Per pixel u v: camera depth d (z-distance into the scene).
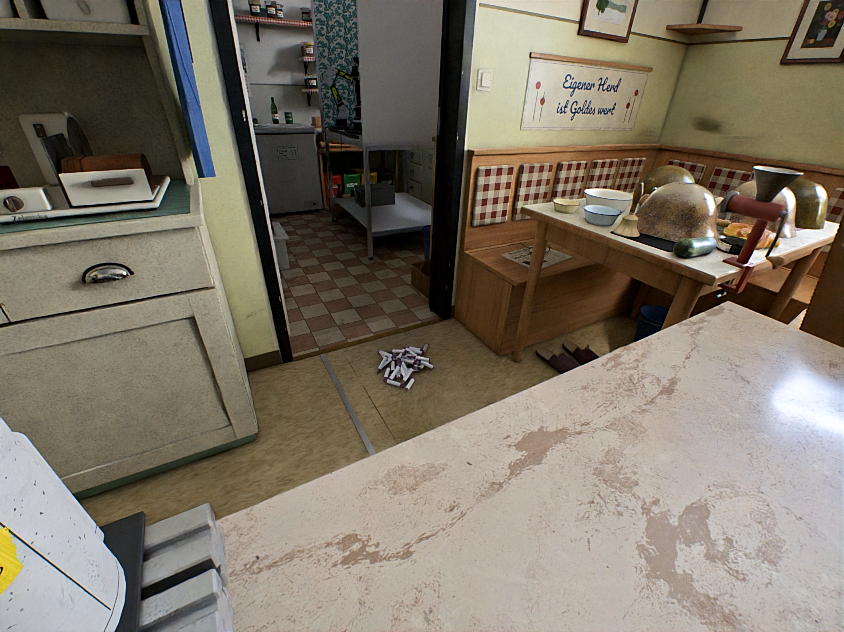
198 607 0.199
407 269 2.743
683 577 0.250
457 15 1.437
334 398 1.565
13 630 0.132
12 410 0.894
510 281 1.646
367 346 1.895
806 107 1.691
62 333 0.865
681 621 0.227
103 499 1.141
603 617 0.229
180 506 1.133
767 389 0.422
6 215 0.764
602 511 0.291
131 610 0.187
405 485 0.307
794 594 0.240
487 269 1.782
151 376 1.025
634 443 0.350
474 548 0.264
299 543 0.264
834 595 0.239
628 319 2.206
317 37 2.938
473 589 0.242
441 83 1.633
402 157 4.299
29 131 0.919
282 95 3.802
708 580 0.248
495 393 1.620
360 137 2.680
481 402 1.570
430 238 2.513
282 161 3.554
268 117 3.835
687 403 0.399
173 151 1.163
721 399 0.406
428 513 0.286
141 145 1.117
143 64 1.032
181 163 1.101
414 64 2.322
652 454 0.340
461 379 1.695
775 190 0.875
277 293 1.573
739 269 0.969
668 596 0.240
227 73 1.144
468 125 1.641
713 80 1.986
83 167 0.802
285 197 3.724
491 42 1.509
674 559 0.260
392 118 2.423
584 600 0.237
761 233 0.928
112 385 0.985
